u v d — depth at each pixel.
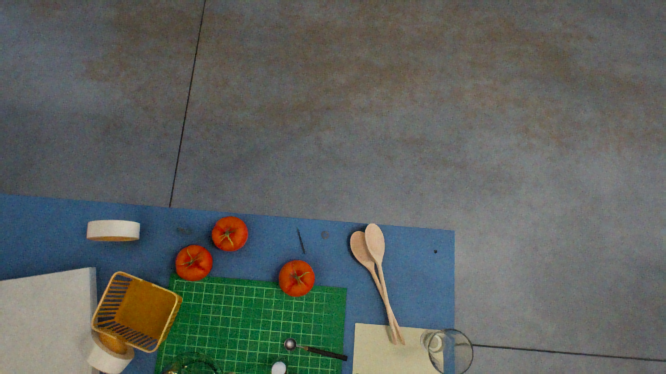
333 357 0.917
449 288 0.969
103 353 0.829
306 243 0.995
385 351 0.932
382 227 1.004
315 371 0.922
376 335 0.940
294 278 0.923
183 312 0.953
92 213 1.013
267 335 0.940
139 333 0.922
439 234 1.000
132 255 0.988
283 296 0.961
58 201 1.020
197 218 1.010
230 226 0.949
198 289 0.965
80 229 1.003
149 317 0.948
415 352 0.931
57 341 0.907
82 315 0.921
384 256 0.987
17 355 0.900
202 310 0.954
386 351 0.932
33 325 0.915
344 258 0.986
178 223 1.007
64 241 0.996
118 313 0.948
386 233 1.000
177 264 0.930
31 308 0.924
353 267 0.981
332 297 0.961
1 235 0.999
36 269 0.980
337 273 0.977
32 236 0.999
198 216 1.011
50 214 1.012
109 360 0.834
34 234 1.000
